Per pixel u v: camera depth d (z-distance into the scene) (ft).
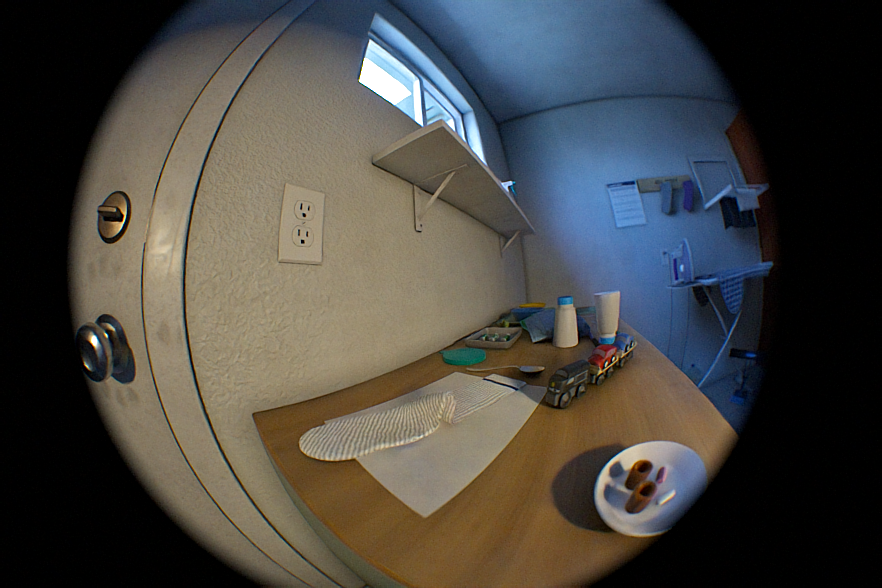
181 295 0.418
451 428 0.612
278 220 0.816
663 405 0.305
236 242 0.652
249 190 0.696
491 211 2.368
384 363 1.226
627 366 0.697
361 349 1.110
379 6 1.485
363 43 1.274
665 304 2.747
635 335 1.046
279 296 0.794
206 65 0.329
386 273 1.339
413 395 0.898
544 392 0.747
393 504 0.280
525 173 5.018
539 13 1.635
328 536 0.236
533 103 4.387
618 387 0.567
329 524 0.186
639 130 2.912
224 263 0.604
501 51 2.878
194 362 0.429
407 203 1.584
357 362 1.074
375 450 0.480
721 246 1.526
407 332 1.427
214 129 0.486
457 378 1.069
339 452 0.445
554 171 4.548
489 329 2.072
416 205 1.639
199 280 0.508
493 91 4.171
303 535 0.392
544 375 0.921
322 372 0.897
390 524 0.216
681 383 0.327
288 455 0.391
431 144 1.154
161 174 0.338
